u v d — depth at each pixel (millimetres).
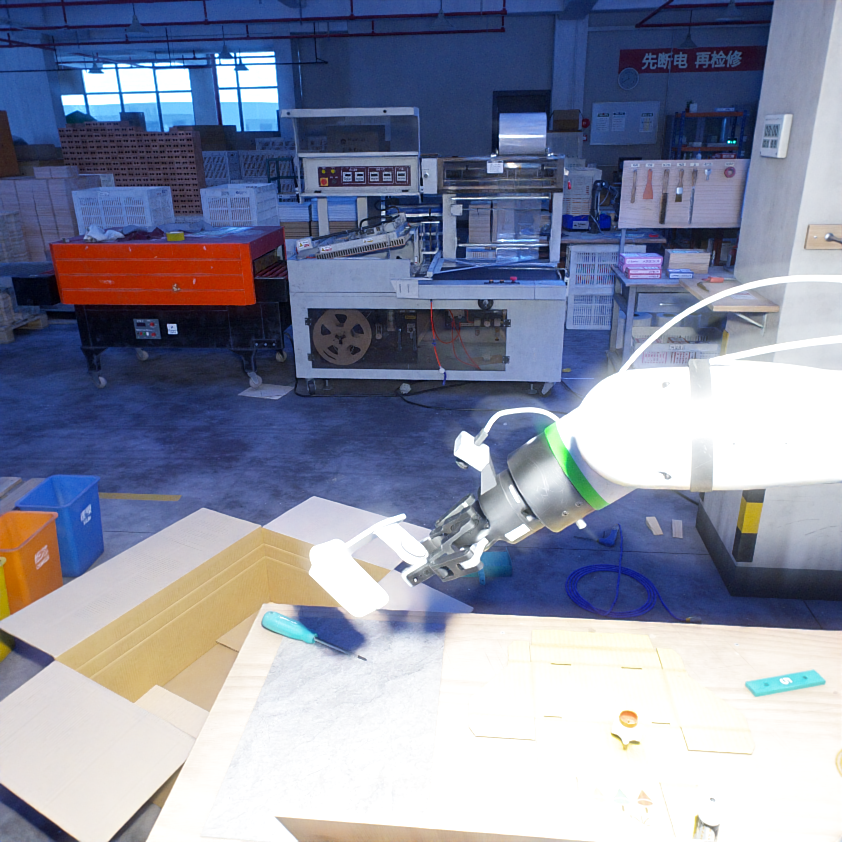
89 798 1507
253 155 9736
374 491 3437
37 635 1964
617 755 971
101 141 7075
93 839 1426
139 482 3569
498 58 11863
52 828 1783
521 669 1130
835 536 2489
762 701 1061
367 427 4189
